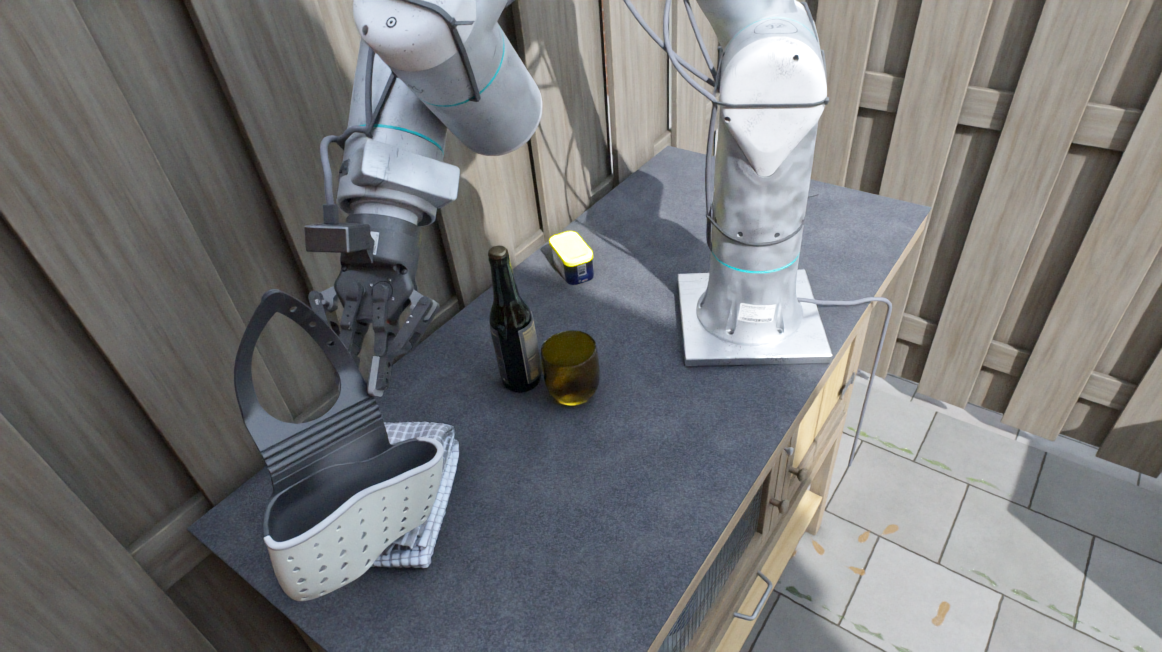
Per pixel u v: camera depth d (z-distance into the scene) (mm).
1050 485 2006
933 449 2130
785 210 907
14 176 640
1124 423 1908
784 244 943
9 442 709
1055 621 1722
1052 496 1979
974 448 2121
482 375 1053
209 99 784
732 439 923
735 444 917
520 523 851
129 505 868
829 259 1202
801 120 808
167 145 764
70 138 664
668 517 841
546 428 963
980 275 1906
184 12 735
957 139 1775
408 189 676
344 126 896
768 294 992
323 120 869
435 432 875
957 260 1953
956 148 1788
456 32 562
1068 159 1658
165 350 805
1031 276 1861
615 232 1319
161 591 909
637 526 835
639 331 1100
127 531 878
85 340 764
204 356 846
